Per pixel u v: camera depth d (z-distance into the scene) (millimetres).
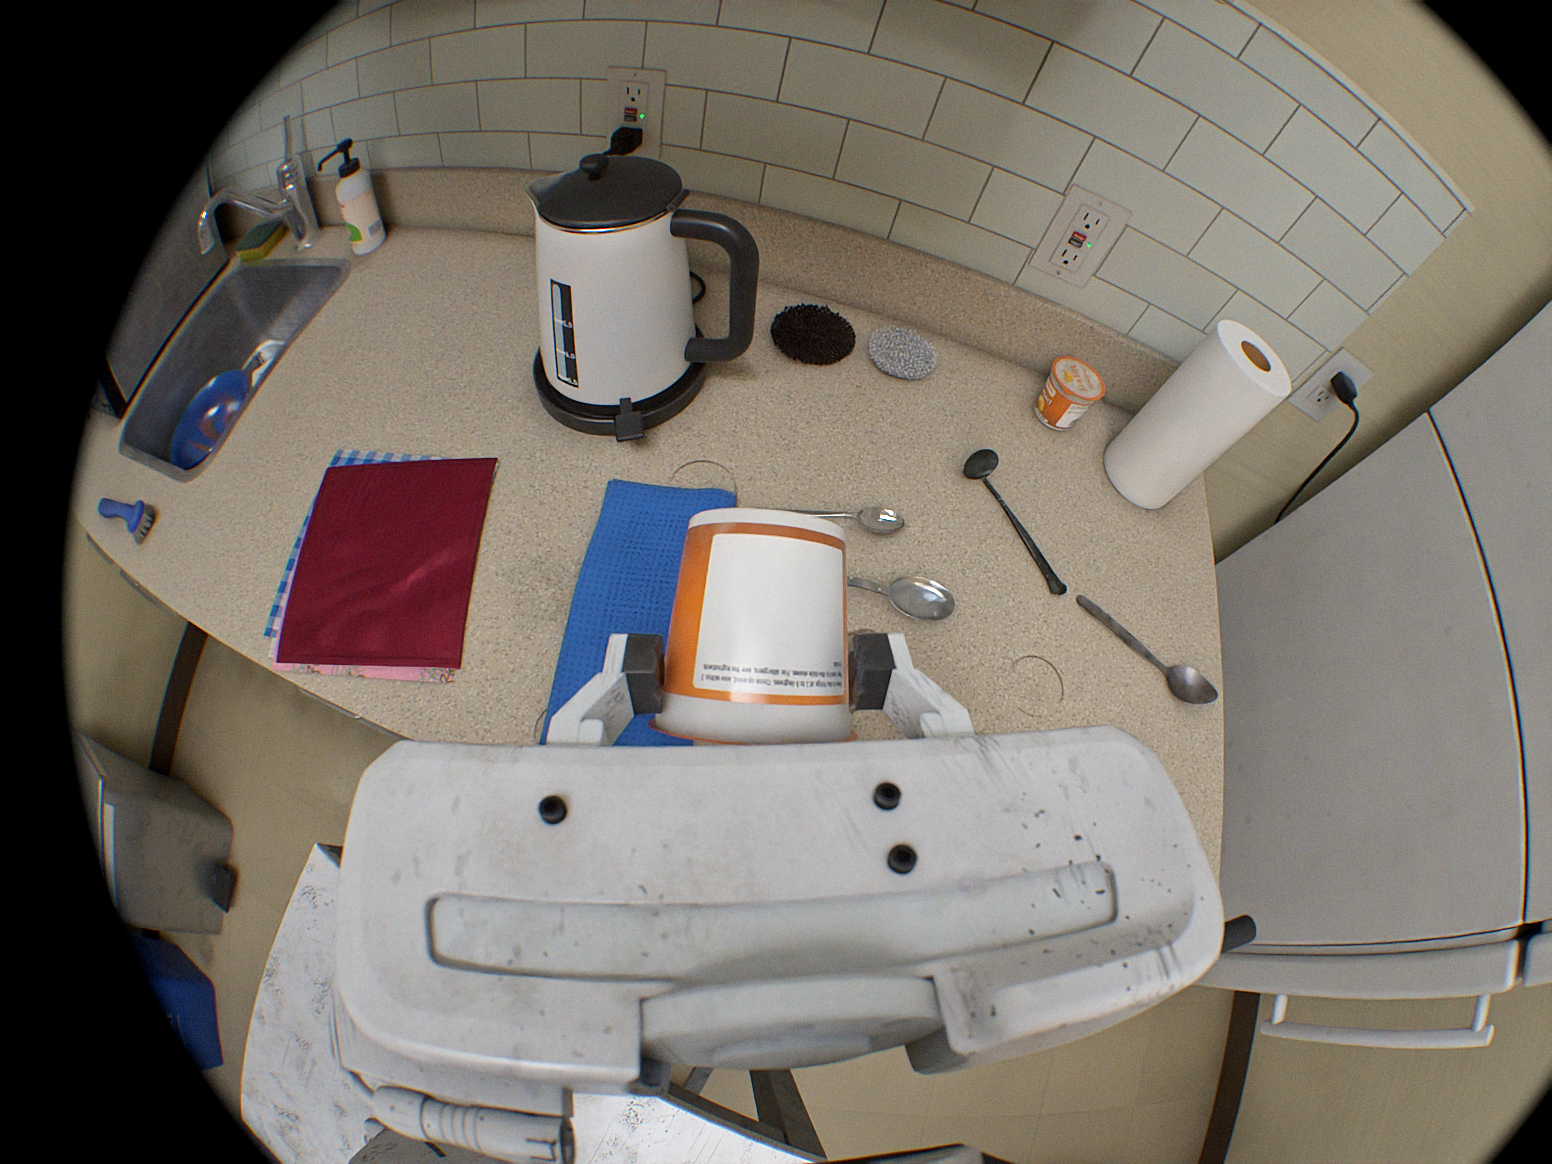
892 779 132
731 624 168
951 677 528
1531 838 295
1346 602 626
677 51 404
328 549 407
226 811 861
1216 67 333
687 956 97
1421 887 406
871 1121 1069
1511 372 380
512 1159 66
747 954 100
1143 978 94
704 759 128
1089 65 374
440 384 502
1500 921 295
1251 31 283
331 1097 223
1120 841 127
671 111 470
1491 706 387
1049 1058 1215
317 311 487
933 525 584
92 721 438
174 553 338
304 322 477
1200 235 503
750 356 610
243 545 378
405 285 536
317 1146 186
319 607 388
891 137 485
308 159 420
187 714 884
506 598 449
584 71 415
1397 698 515
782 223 583
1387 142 314
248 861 846
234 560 370
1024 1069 1192
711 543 174
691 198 559
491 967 86
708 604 170
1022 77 402
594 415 518
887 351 645
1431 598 493
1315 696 644
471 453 486
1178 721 575
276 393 438
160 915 471
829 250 609
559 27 358
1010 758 141
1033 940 109
